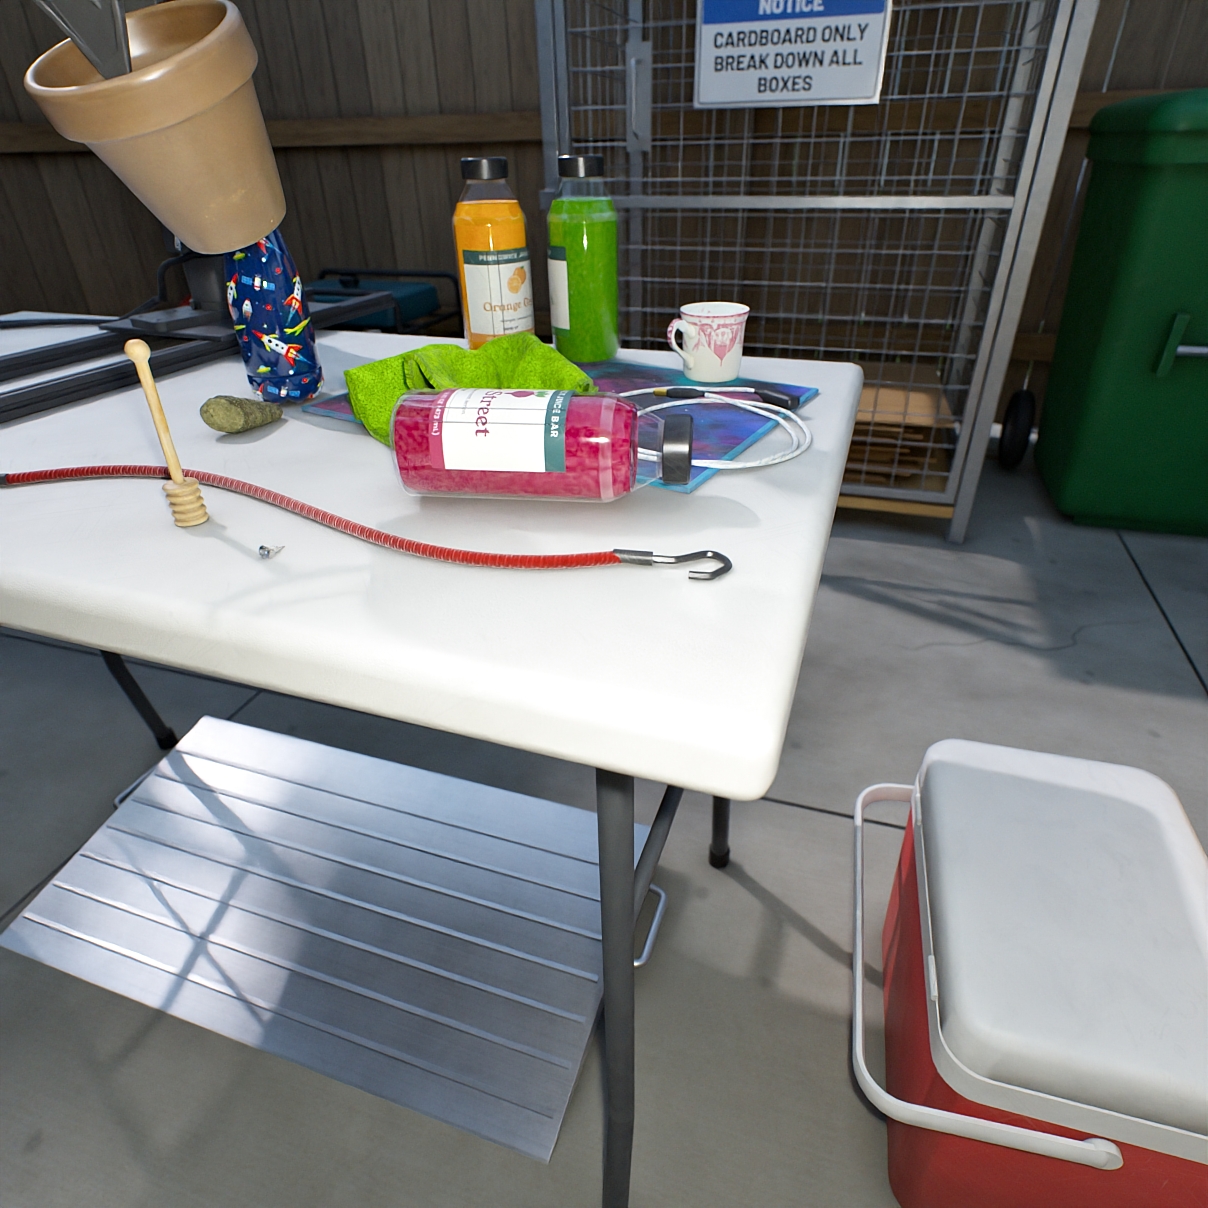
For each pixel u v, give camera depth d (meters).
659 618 0.367
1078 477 2.007
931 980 0.675
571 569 0.411
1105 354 1.829
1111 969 0.629
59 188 2.739
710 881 1.114
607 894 0.505
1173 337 1.729
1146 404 1.853
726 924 1.053
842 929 1.043
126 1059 0.912
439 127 2.745
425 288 2.770
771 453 0.556
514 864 1.081
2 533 0.465
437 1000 0.947
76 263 2.836
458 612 0.375
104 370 0.728
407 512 0.479
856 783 1.277
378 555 0.430
